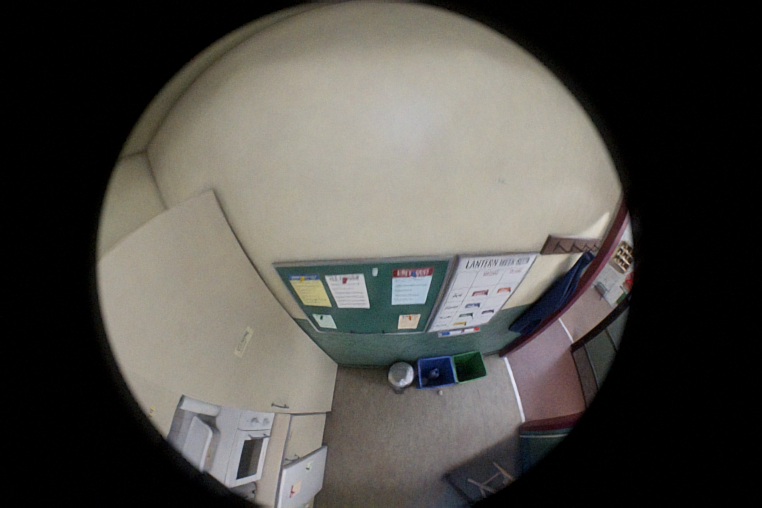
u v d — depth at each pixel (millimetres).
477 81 142
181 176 288
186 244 262
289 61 139
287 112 229
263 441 367
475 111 195
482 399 949
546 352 1003
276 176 334
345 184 349
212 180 321
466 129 229
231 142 256
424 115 227
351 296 613
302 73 167
